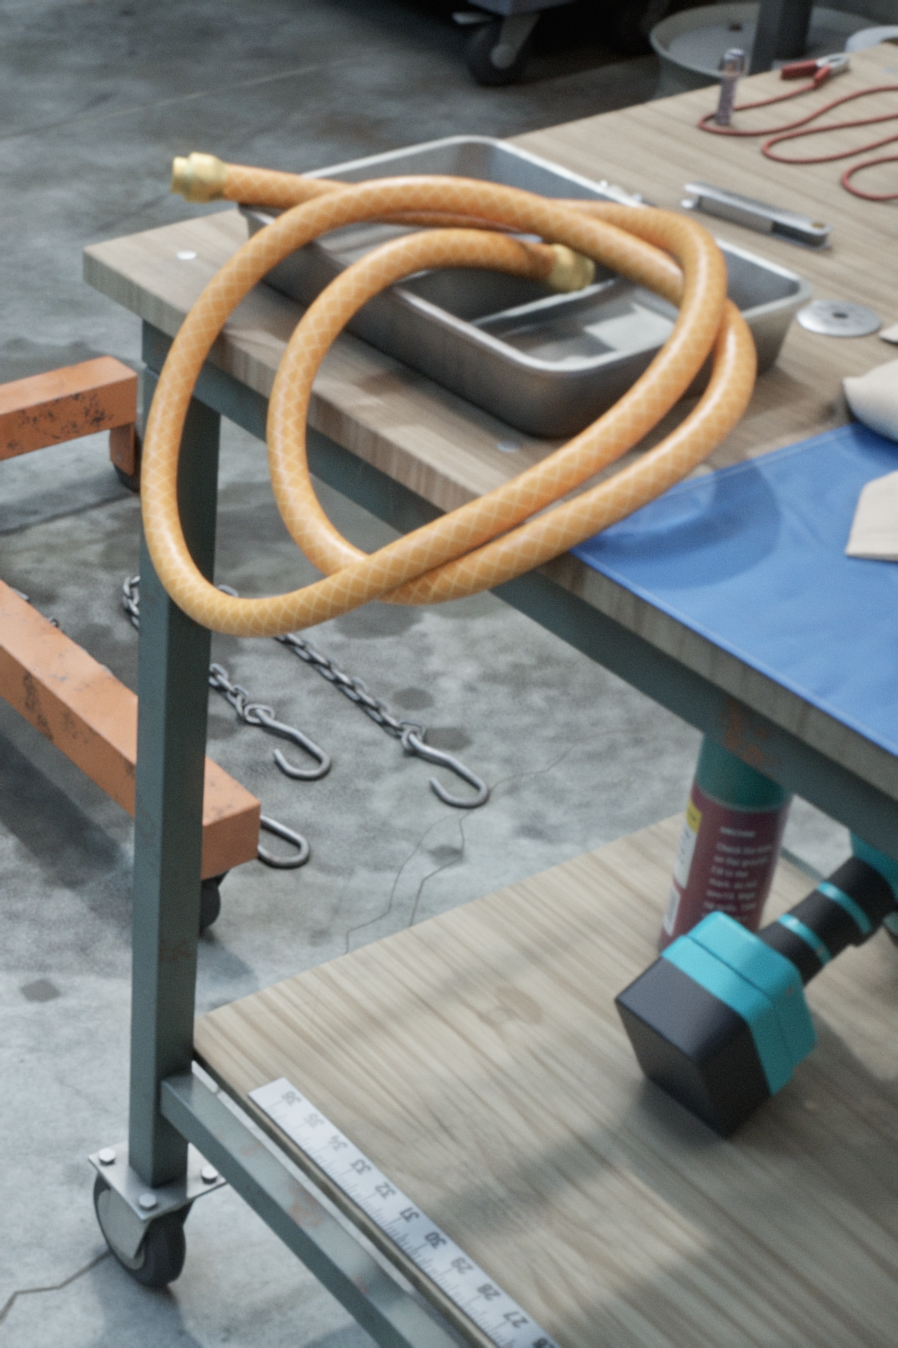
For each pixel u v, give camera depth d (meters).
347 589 0.946
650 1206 1.381
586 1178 1.401
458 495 0.972
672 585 0.894
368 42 3.902
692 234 0.991
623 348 1.067
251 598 2.433
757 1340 1.296
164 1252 1.600
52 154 3.505
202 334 1.084
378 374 1.053
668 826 1.688
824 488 0.955
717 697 0.909
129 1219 1.604
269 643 2.360
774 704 0.847
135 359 2.913
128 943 1.974
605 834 2.085
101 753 1.963
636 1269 1.341
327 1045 1.503
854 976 1.548
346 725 2.236
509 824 2.100
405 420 1.015
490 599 2.421
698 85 3.395
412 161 1.172
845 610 0.876
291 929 1.985
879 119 1.300
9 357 2.926
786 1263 1.342
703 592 0.889
